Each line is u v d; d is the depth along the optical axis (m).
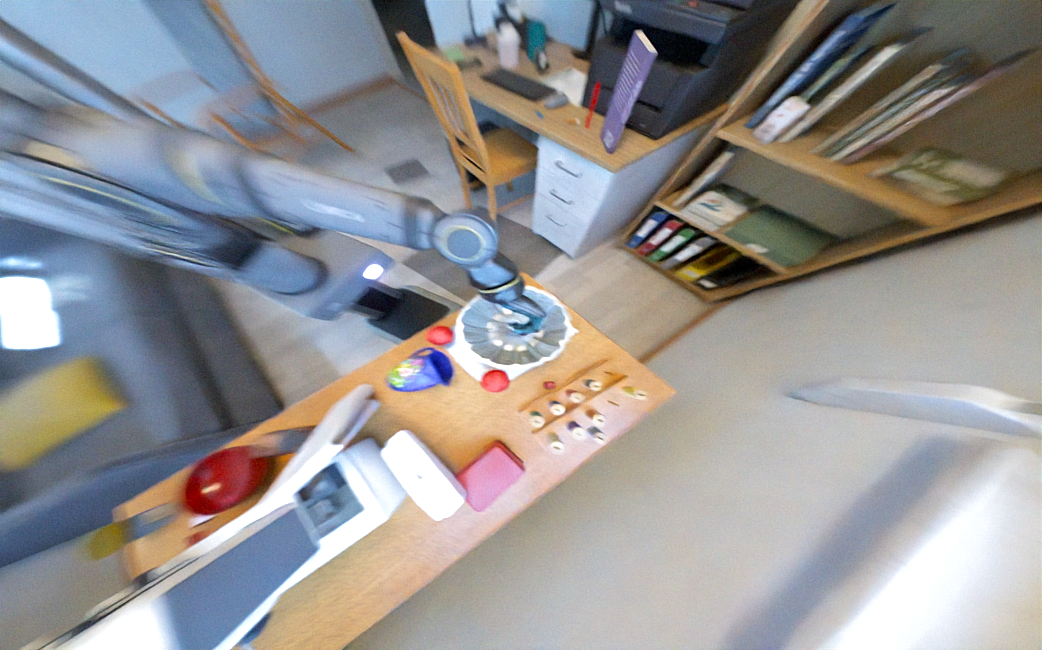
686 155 0.962
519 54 0.970
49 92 1.434
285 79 1.898
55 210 0.320
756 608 0.238
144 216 0.194
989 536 0.201
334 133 2.020
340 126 2.052
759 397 0.495
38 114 0.144
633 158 0.714
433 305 1.099
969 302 0.409
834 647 0.183
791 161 0.642
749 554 0.278
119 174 0.154
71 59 1.388
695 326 1.179
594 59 0.684
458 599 0.477
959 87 0.488
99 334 0.933
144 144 0.136
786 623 0.219
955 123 0.551
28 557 0.831
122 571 0.935
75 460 0.758
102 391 0.789
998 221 0.558
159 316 1.055
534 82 0.864
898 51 0.477
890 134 0.541
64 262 1.075
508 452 0.418
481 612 0.419
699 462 0.436
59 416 0.726
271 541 0.250
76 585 0.852
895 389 0.296
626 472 0.525
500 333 0.518
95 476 0.606
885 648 0.181
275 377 1.259
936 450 0.265
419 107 2.094
